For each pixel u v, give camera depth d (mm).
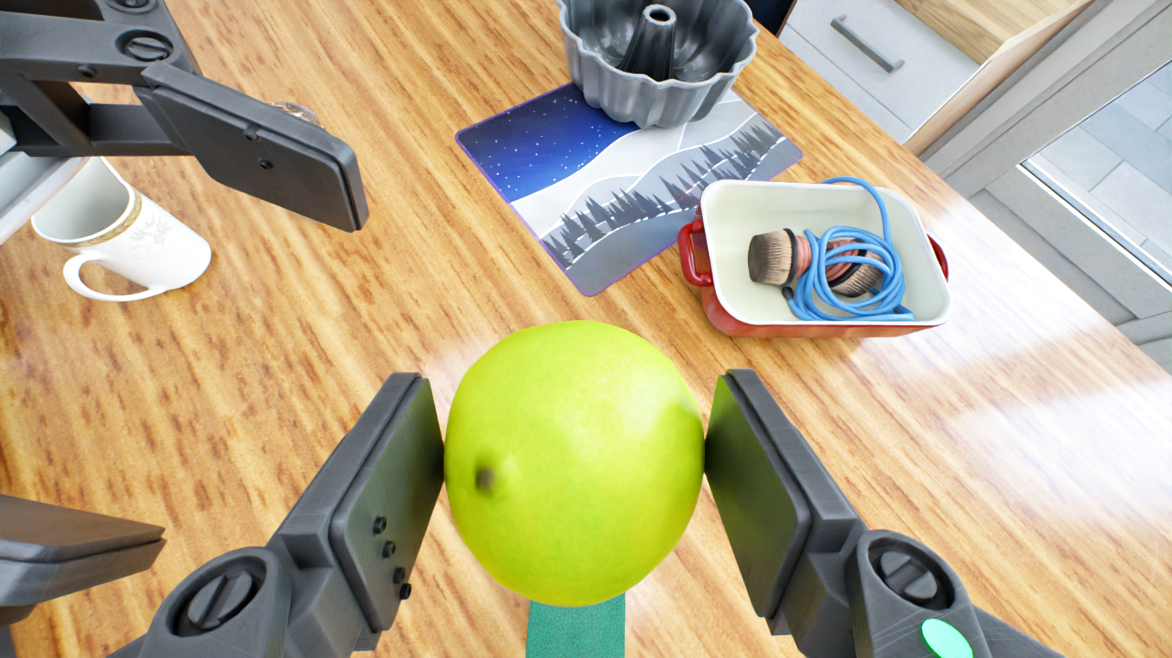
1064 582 397
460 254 461
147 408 367
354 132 511
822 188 454
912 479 419
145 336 391
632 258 482
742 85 626
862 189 459
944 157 1171
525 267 464
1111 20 825
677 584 360
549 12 642
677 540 88
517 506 72
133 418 363
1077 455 450
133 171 456
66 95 91
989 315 510
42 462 343
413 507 80
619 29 616
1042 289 536
